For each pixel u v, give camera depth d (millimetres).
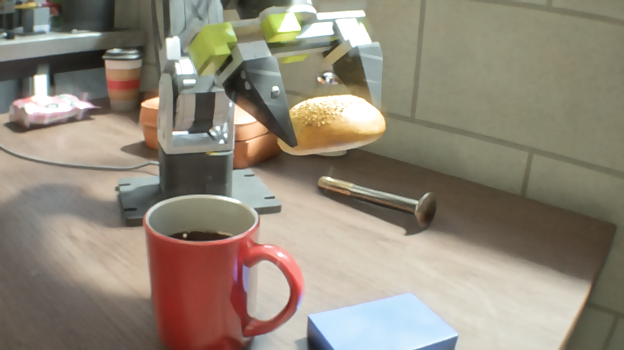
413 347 337
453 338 350
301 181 705
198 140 593
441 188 708
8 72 1014
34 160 706
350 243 535
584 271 479
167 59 539
